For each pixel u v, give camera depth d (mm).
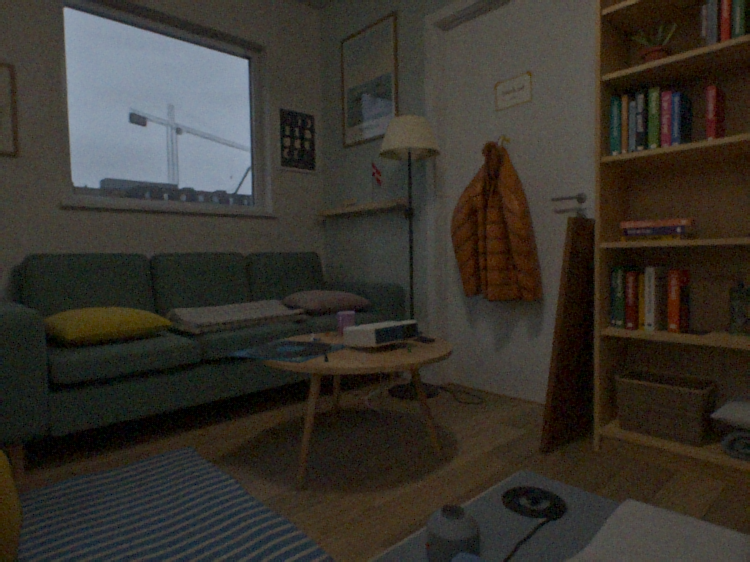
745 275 1713
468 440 1969
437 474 1667
